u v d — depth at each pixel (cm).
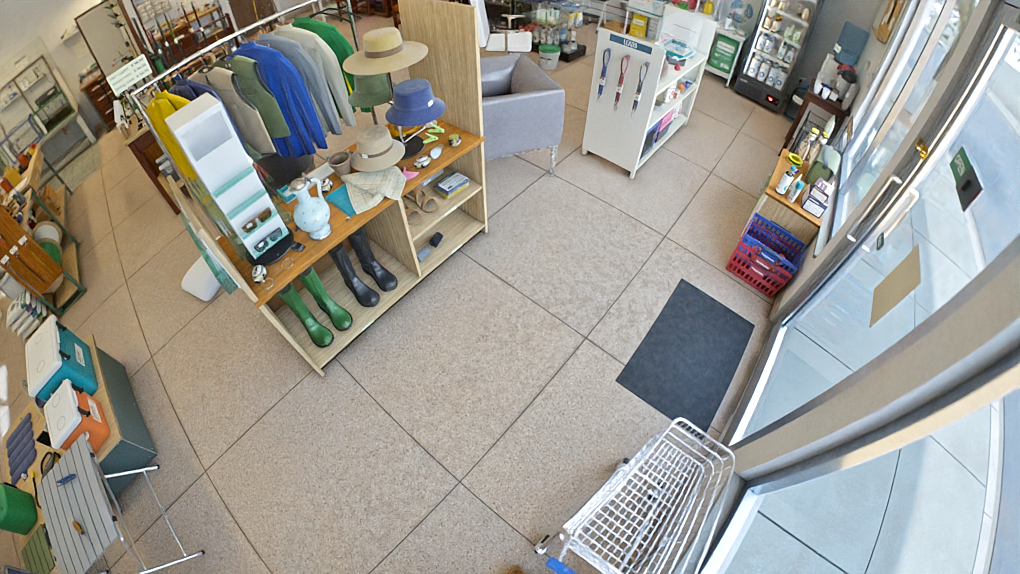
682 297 225.3
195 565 140.3
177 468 168.6
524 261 242.9
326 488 168.9
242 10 534.1
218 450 176.4
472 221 250.5
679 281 232.0
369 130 172.2
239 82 157.3
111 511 104.4
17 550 116.0
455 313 223.2
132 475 160.1
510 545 155.2
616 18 471.2
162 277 245.5
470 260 244.2
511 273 238.0
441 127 201.5
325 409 191.8
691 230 256.6
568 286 231.9
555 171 291.4
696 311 219.4
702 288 229.1
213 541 148.9
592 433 183.3
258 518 158.2
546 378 200.3
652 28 429.8
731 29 350.3
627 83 232.0
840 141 226.1
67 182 354.4
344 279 216.8
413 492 169.1
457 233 245.0
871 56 218.2
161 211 290.7
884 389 64.9
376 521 161.1
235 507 160.2
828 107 248.6
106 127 415.0
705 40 265.6
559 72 391.7
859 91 228.8
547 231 256.6
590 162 297.8
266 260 151.0
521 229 257.9
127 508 151.3
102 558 131.4
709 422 182.0
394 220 195.8
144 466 166.1
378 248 240.0
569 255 245.0
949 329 49.1
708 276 234.2
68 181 355.4
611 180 285.5
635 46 209.1
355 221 163.0
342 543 154.5
